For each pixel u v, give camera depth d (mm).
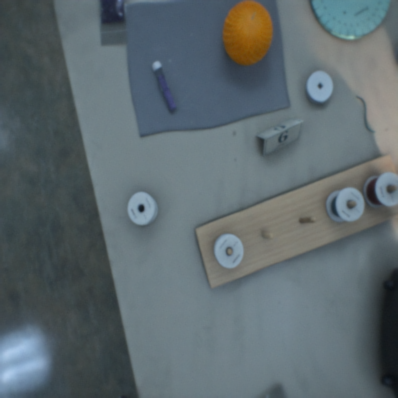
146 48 644
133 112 641
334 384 620
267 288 627
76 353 1342
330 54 649
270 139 601
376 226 634
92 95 641
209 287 626
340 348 623
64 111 1388
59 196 1371
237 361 620
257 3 588
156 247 629
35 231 1364
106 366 1341
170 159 637
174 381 618
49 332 1345
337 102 645
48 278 1355
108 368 1341
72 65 644
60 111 1388
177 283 626
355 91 646
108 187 633
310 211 614
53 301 1351
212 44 646
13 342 1342
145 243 629
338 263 630
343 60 649
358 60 649
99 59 645
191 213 632
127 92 642
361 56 650
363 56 650
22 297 1351
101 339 1346
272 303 626
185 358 620
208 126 638
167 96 627
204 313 624
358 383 620
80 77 643
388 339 580
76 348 1343
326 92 631
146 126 637
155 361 619
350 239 633
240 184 636
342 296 628
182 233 630
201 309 624
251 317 624
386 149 641
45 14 1407
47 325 1346
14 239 1361
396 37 652
